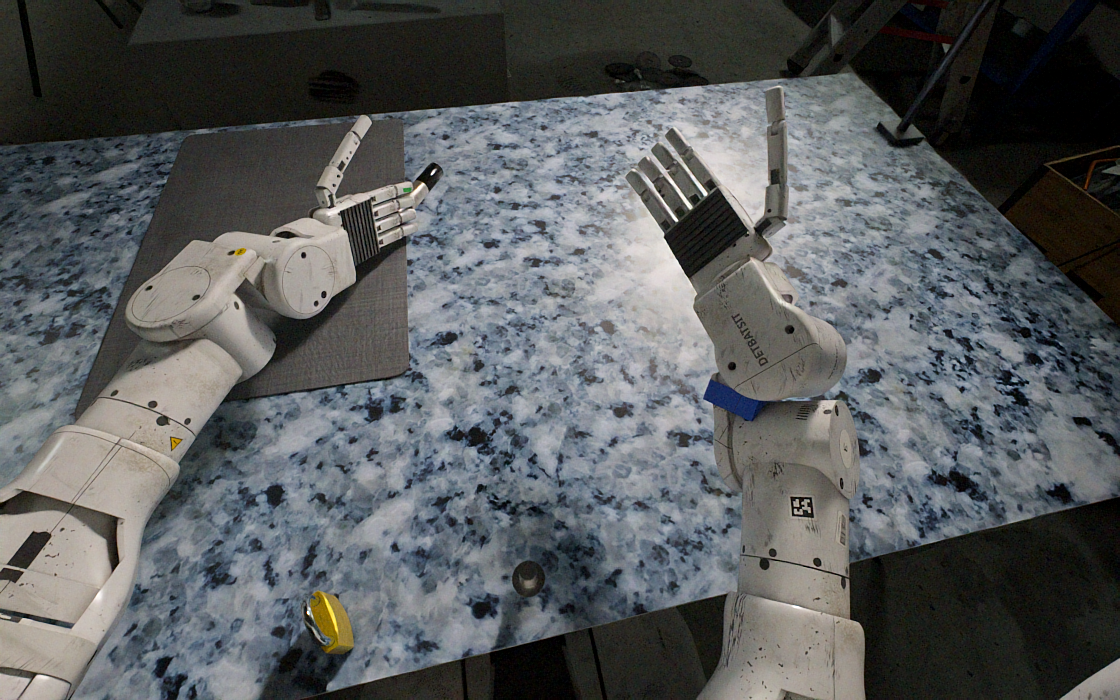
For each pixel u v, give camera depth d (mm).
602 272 715
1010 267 747
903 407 604
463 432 567
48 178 793
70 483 341
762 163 875
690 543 506
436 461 547
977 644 1088
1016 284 727
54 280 675
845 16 2226
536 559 493
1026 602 1140
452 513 515
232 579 474
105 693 421
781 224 443
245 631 450
